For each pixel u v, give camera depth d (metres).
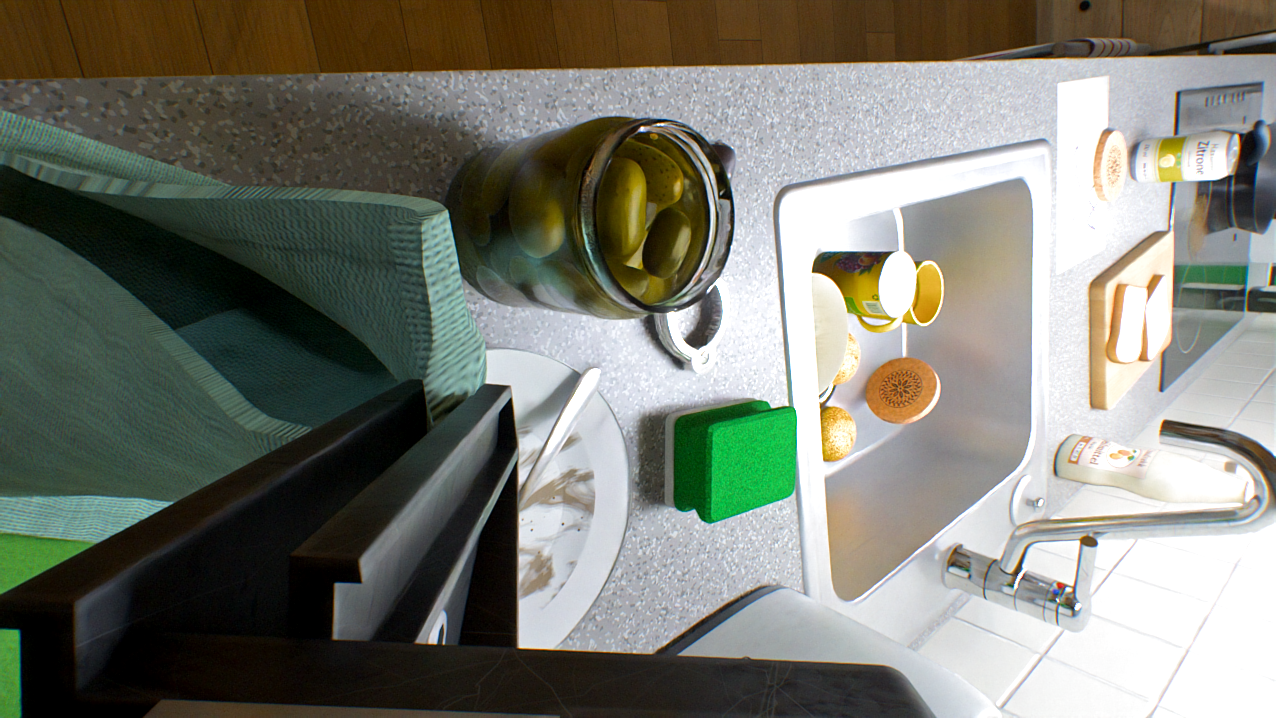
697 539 0.522
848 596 0.681
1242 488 0.823
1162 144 0.988
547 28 1.403
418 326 0.101
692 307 0.493
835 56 1.993
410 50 1.237
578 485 0.434
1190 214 1.227
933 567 0.764
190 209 0.137
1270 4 2.226
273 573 0.062
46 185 0.242
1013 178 0.789
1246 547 0.857
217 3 1.049
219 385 0.128
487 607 0.098
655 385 0.479
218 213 0.133
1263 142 1.220
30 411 0.185
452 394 0.103
